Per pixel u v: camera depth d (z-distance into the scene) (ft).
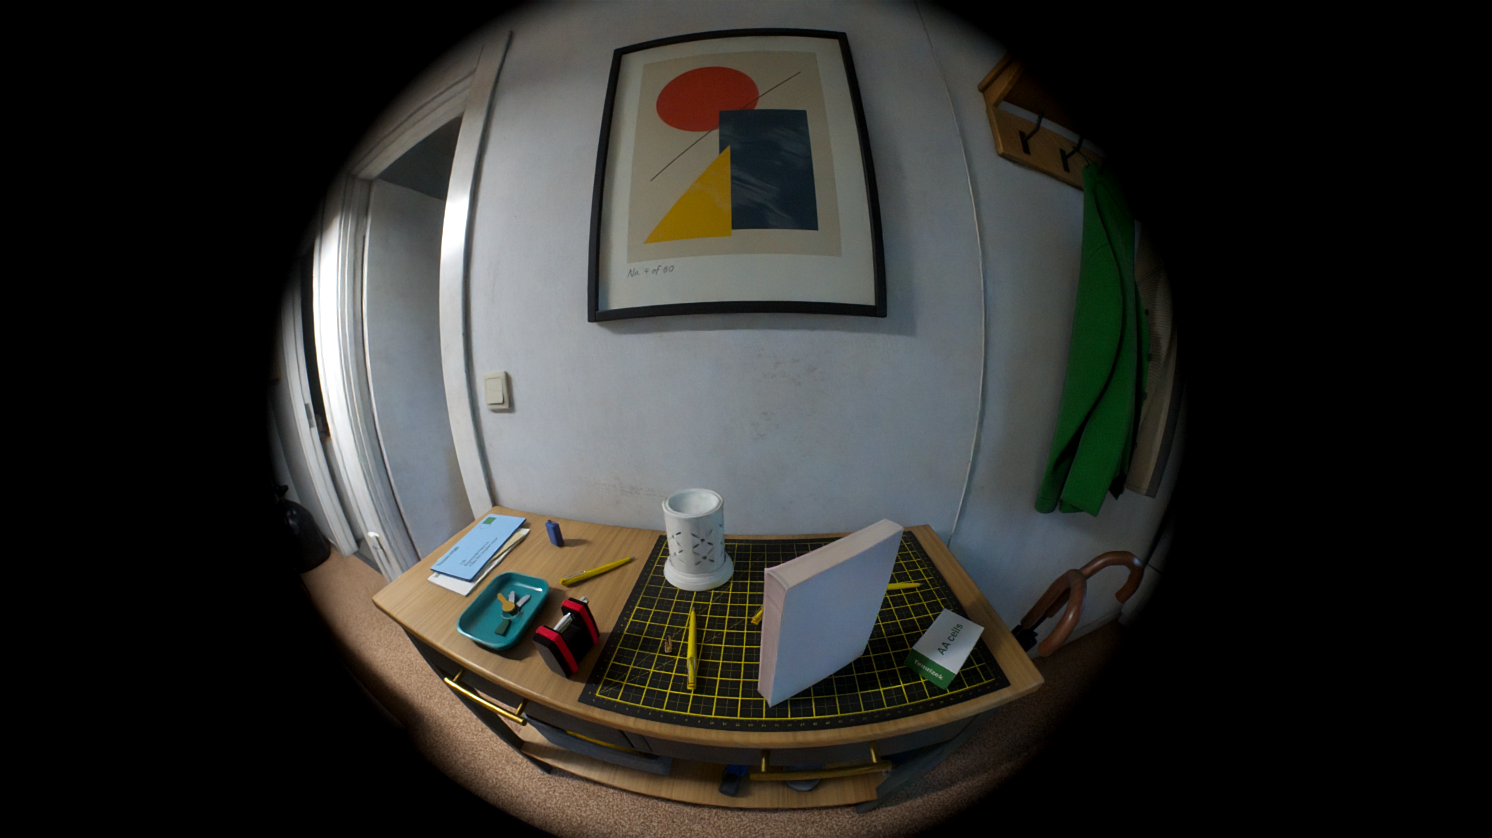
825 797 1.156
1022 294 1.432
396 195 2.233
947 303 1.526
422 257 3.034
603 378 1.806
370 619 2.364
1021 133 1.061
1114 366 1.005
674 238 1.560
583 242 1.628
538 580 1.274
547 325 1.762
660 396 1.800
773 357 1.700
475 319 1.794
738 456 1.839
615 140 1.421
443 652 0.767
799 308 1.561
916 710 0.639
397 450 2.920
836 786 1.228
